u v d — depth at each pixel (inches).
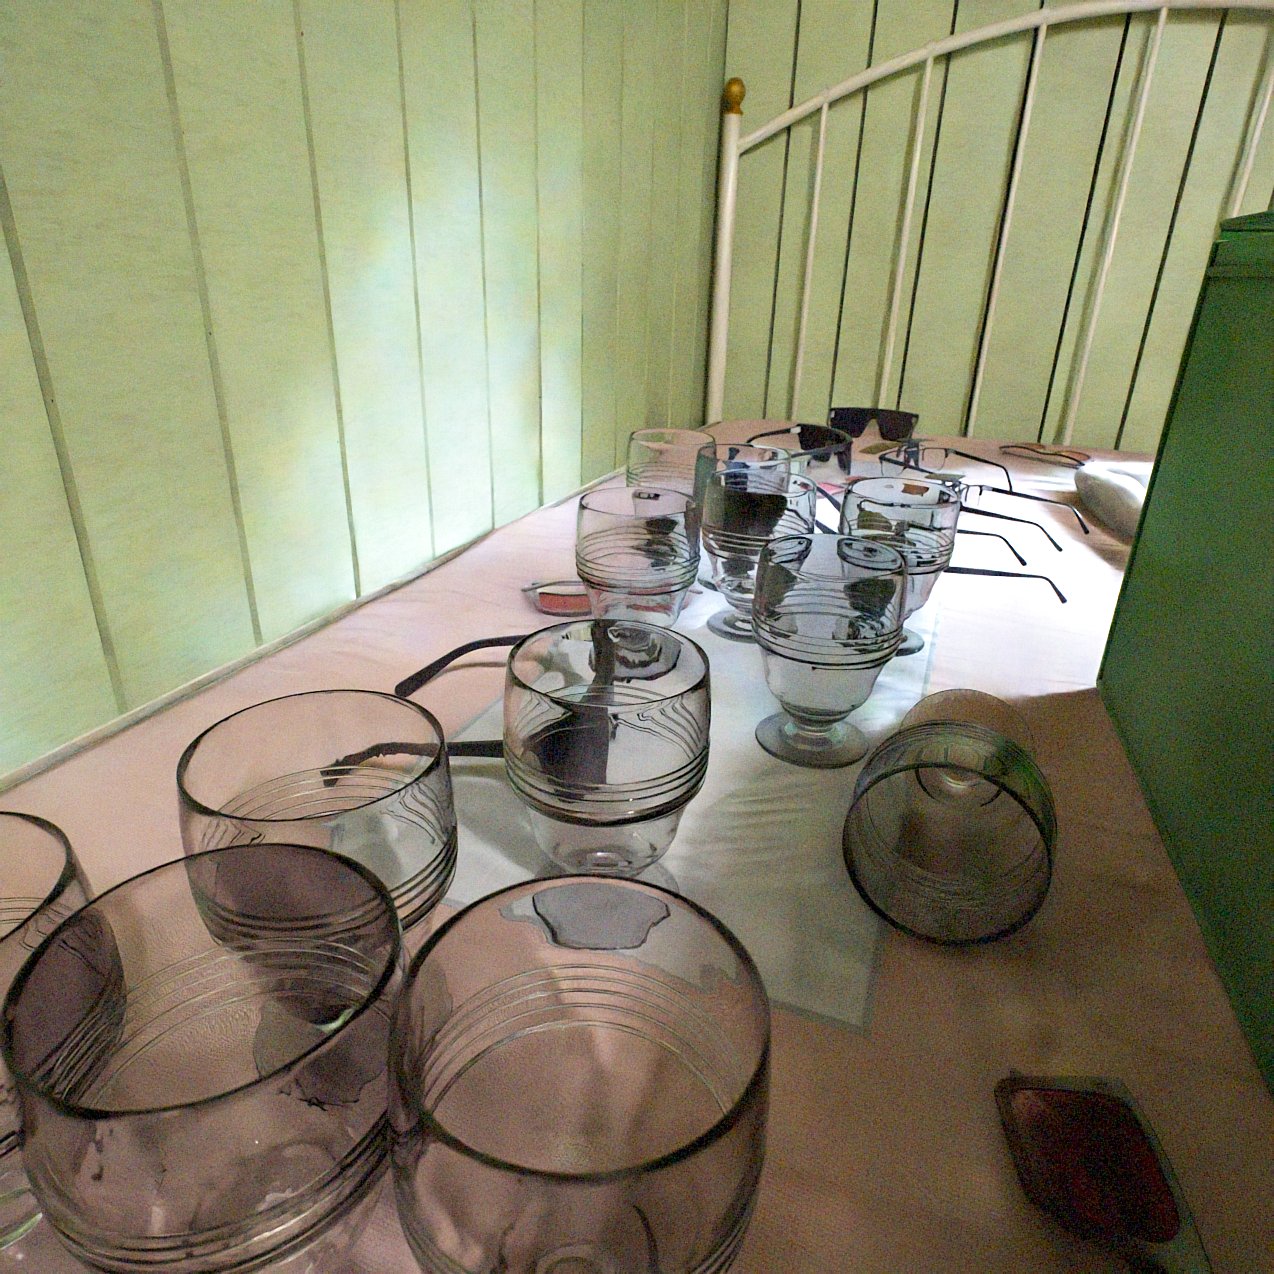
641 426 60.18
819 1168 10.80
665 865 16.13
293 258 27.99
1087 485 42.30
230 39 24.45
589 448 52.52
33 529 21.59
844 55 60.35
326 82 28.04
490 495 42.35
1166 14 52.31
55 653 22.69
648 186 54.20
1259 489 15.63
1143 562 21.59
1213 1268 9.83
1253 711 14.40
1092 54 55.44
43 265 20.73
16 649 21.70
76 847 16.12
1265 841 13.44
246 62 25.07
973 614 28.82
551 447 47.65
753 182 65.40
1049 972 13.98
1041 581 32.20
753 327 69.23
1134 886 16.04
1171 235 57.47
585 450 52.02
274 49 25.91
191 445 25.55
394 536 35.60
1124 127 56.17
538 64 39.79
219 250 25.30
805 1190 10.53
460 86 34.66
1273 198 55.08
